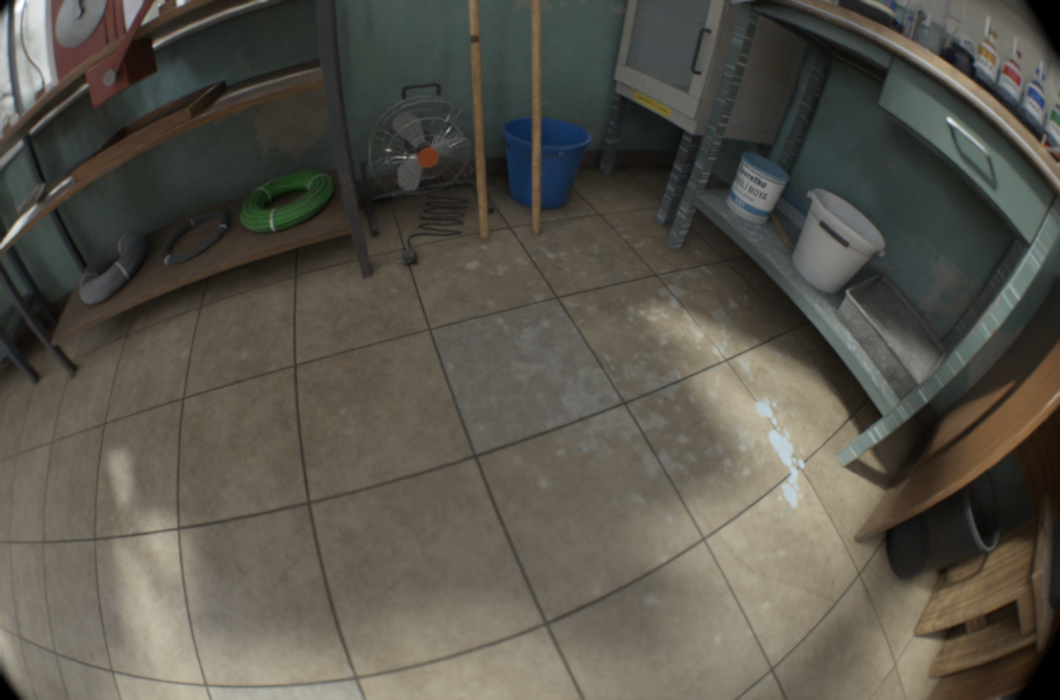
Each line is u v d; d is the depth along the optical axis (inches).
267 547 21.06
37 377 23.08
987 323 12.08
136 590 15.23
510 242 44.16
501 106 46.63
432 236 44.04
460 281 39.30
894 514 19.32
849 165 34.20
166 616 15.03
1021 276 8.28
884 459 28.00
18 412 19.16
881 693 11.69
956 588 13.20
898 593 18.23
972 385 22.63
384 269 39.83
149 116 22.66
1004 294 10.16
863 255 25.41
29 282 21.86
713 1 26.12
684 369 34.16
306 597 19.42
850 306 26.39
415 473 26.42
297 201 33.32
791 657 17.09
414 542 23.13
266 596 18.77
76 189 15.32
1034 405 7.15
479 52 30.75
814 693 14.36
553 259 42.71
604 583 22.14
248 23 24.39
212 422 26.42
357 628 18.75
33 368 22.33
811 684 15.02
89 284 23.98
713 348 36.14
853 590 19.72
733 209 38.08
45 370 24.72
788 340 37.96
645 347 35.50
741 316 39.64
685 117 38.66
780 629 18.84
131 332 31.22
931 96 11.04
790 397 32.80
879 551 21.59
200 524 20.84
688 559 23.15
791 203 38.61
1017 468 14.01
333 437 27.35
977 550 10.76
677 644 19.11
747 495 26.31
